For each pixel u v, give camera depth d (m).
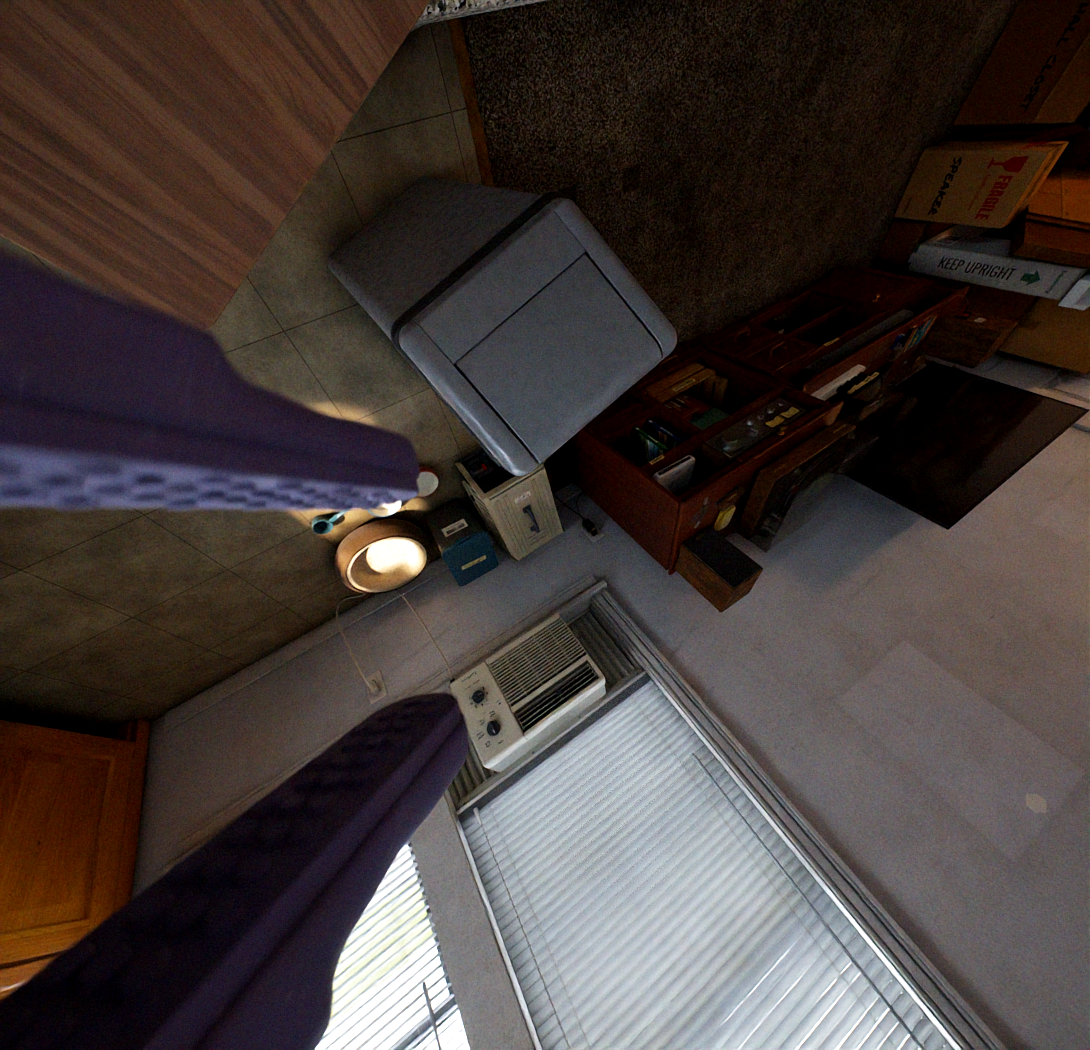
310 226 0.908
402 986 1.005
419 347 0.567
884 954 0.903
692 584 1.418
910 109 1.688
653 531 1.459
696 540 1.358
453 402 0.583
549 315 0.574
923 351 1.871
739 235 1.614
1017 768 1.072
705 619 1.475
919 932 0.916
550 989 0.961
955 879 0.960
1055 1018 0.815
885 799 1.073
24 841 1.027
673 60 1.097
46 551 1.024
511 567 1.768
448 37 0.840
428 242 0.710
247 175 0.224
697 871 1.057
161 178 0.209
